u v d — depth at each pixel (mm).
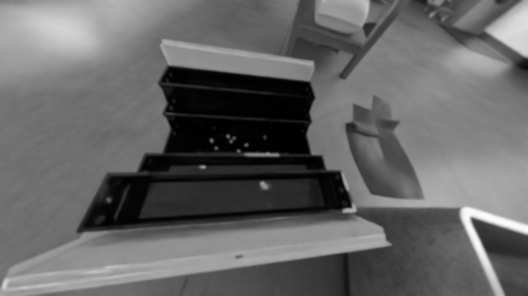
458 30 2342
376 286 268
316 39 727
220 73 397
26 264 133
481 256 165
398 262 244
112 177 219
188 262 149
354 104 762
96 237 197
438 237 204
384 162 590
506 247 310
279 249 168
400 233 254
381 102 818
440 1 2515
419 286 208
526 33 1838
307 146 452
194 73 393
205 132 494
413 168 601
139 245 175
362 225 229
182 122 384
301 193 297
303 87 463
